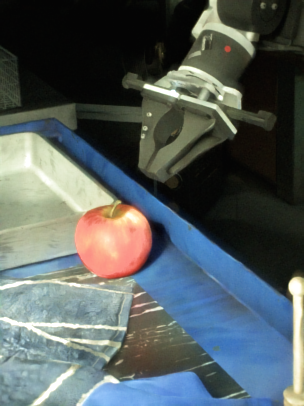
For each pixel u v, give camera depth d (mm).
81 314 821
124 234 871
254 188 3260
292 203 3117
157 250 952
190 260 928
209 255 890
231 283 859
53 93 1476
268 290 798
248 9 928
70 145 1203
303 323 652
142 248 881
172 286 881
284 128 3073
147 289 878
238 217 3045
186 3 4958
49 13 6033
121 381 740
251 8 926
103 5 4112
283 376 738
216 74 910
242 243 2870
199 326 813
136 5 4069
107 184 1107
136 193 1029
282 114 3068
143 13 3992
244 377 739
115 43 4166
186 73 925
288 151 3077
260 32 947
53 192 1102
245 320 818
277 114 3096
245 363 757
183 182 2864
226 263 861
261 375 741
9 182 1138
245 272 830
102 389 671
